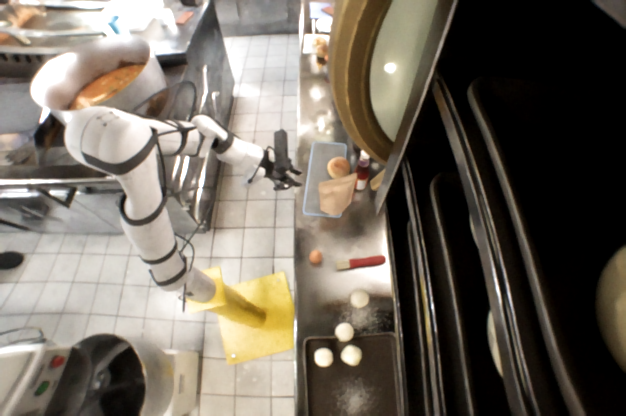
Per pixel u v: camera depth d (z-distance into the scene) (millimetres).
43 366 866
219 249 1968
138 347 1076
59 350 918
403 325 306
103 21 1814
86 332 1656
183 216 1631
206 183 1899
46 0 1941
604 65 199
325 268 1015
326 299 965
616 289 99
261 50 3019
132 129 346
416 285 306
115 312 1727
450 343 204
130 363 1249
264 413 1494
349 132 330
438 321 212
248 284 1849
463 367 178
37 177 1165
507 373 114
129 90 1115
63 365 931
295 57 2953
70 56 1250
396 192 383
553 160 158
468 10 165
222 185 2206
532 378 104
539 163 156
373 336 896
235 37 3160
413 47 244
